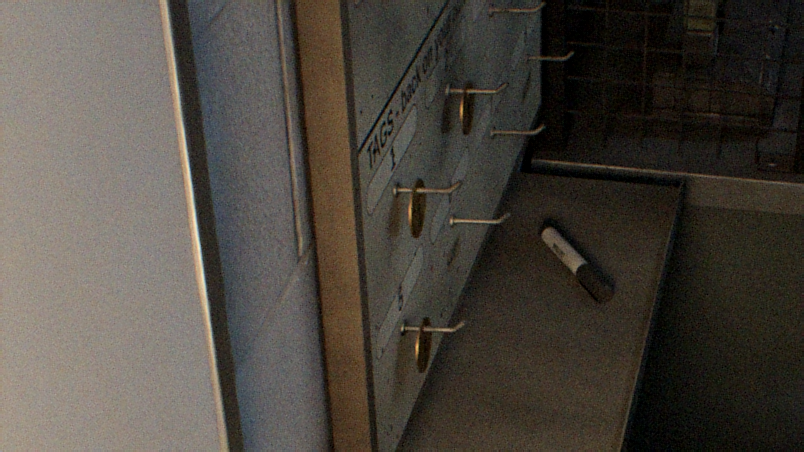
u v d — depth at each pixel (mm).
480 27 1387
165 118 781
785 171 1818
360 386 1139
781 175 1817
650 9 2187
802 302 1911
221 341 877
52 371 690
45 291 675
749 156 1852
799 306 1915
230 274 931
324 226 1068
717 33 1916
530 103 1673
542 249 1645
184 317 833
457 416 1413
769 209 1825
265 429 1025
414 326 1219
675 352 1977
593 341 1513
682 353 1976
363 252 1091
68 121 680
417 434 1391
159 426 816
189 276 834
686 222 1873
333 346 1123
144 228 770
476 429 1399
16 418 662
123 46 726
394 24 1106
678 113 1894
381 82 1089
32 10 638
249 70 925
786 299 1912
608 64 2042
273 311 1019
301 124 1033
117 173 734
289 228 1031
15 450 664
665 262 1619
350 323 1110
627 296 1577
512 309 1553
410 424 1286
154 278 789
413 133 1192
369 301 1118
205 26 856
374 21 1056
